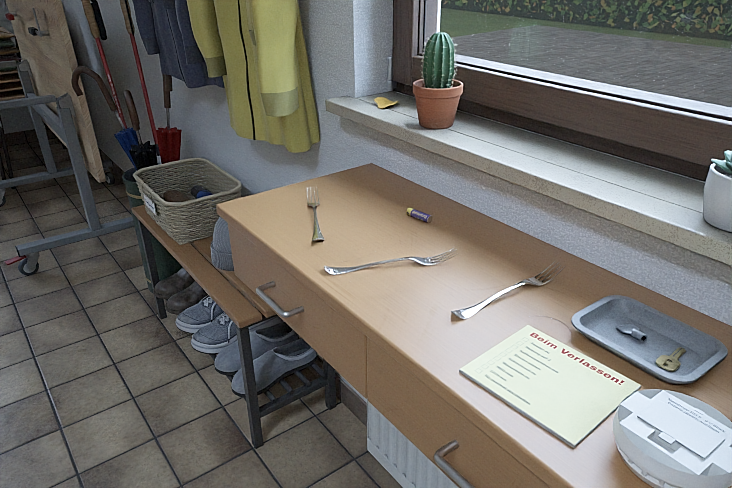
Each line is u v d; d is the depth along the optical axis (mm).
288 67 1288
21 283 2416
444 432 700
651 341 713
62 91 2409
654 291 817
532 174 860
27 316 2208
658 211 740
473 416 622
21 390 1852
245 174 1895
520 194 968
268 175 1753
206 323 1869
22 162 3694
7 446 1652
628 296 806
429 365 681
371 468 1565
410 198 1110
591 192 796
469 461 675
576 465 553
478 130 1050
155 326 2141
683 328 711
